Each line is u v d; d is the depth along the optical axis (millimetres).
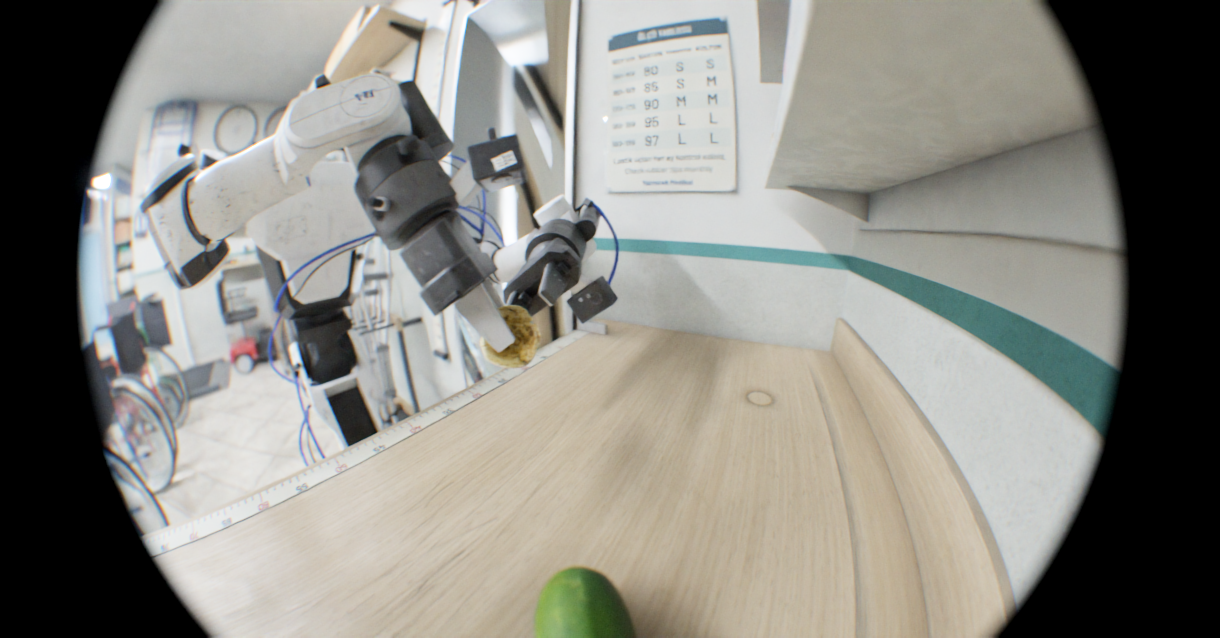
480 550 156
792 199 504
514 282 380
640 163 627
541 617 88
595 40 622
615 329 646
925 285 206
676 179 598
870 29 53
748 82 493
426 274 222
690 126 562
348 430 450
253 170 135
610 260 711
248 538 69
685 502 210
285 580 62
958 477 86
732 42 484
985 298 109
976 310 119
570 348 542
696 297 630
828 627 72
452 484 216
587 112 670
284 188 168
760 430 296
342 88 165
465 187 248
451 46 867
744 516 186
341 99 165
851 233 458
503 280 632
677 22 524
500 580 134
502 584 131
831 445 247
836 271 484
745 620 99
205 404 812
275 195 165
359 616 72
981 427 86
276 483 138
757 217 544
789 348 519
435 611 99
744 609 107
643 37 561
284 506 122
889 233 300
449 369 1142
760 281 561
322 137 159
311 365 438
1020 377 59
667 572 146
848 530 141
